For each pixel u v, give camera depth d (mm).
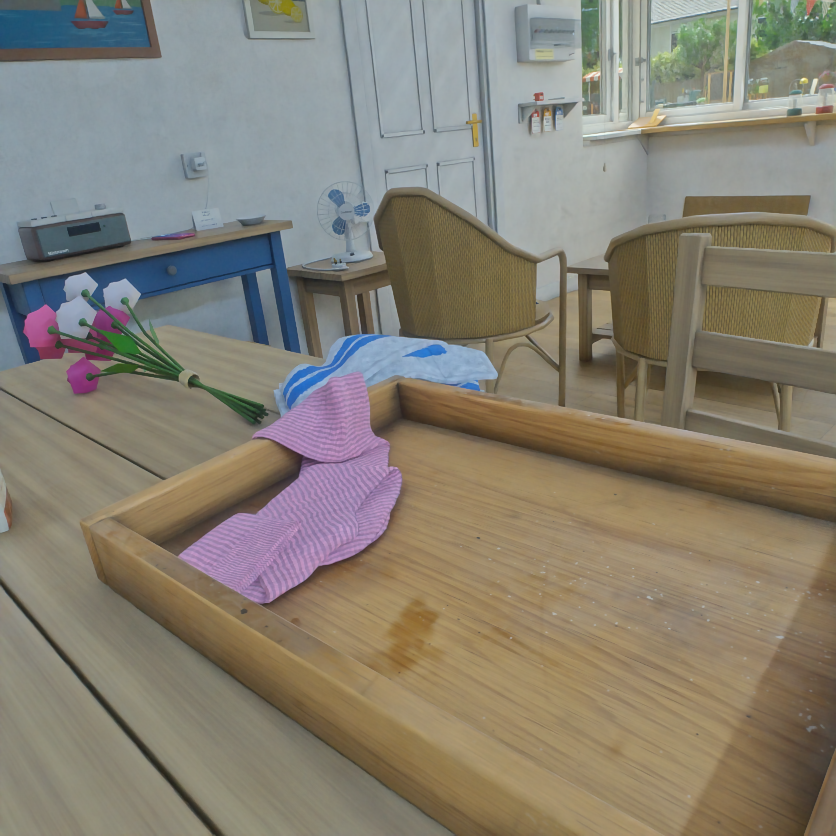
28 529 561
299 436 564
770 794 268
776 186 4160
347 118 2953
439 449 595
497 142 3606
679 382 944
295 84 2749
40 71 2130
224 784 313
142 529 483
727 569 402
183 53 2421
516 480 529
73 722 358
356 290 2711
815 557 403
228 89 2563
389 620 391
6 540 547
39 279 1973
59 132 2204
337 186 2753
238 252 2390
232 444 683
